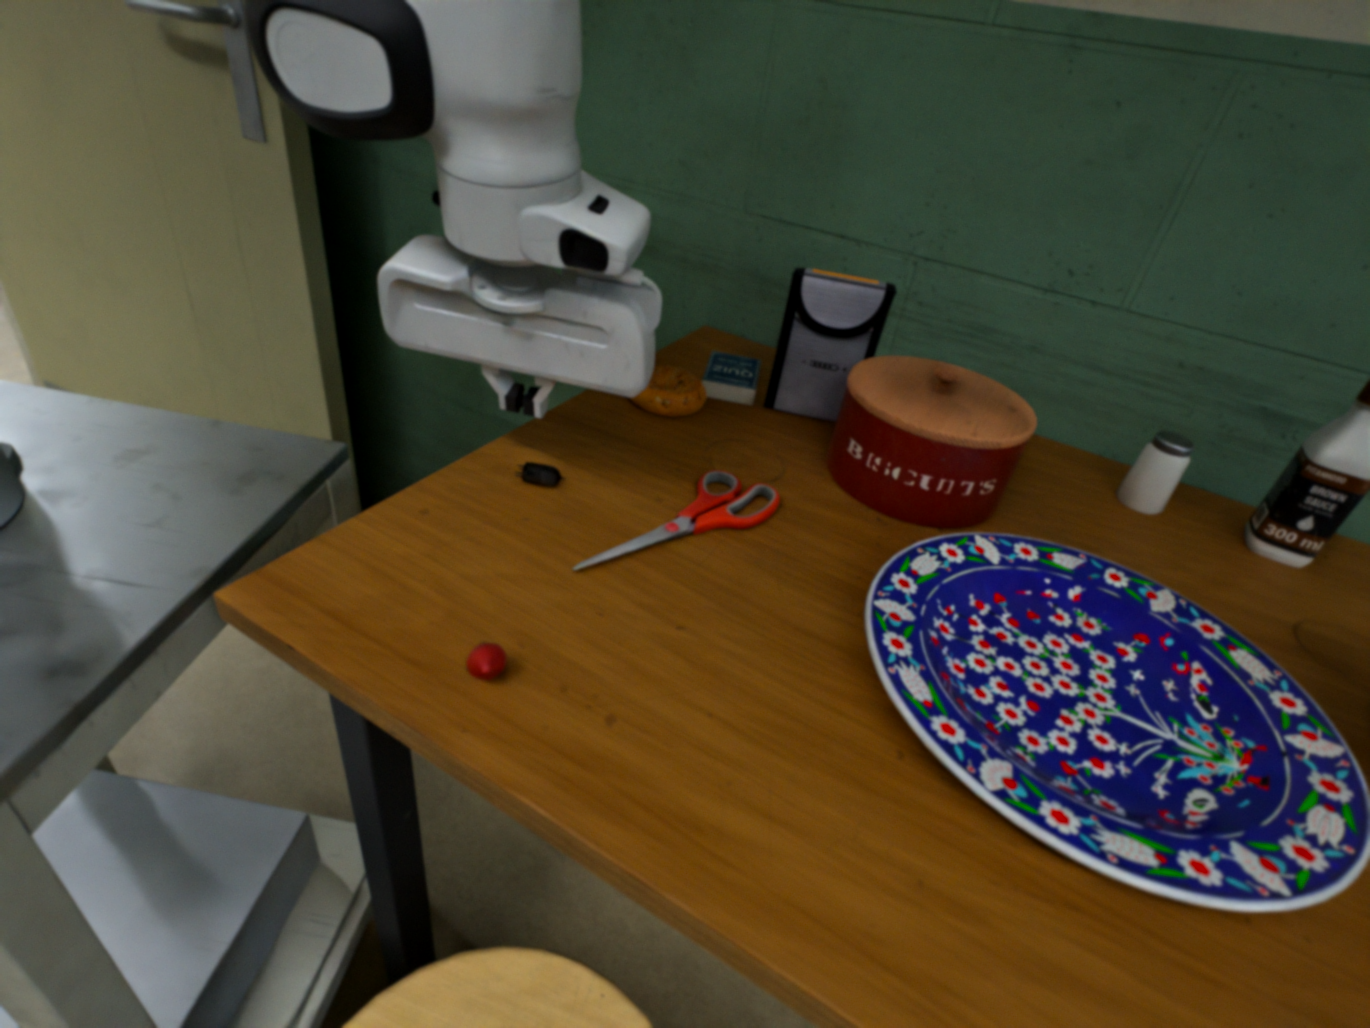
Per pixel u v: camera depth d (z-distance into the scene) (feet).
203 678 4.316
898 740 1.464
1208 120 2.172
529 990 1.887
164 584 1.563
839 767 1.392
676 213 3.173
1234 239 2.261
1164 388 2.530
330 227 4.345
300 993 2.654
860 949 1.118
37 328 5.067
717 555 1.892
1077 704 1.551
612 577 1.767
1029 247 2.551
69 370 5.155
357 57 1.201
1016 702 1.530
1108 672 1.645
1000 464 2.033
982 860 1.269
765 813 1.290
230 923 2.515
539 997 1.877
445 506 1.917
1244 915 1.246
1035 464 2.559
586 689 1.470
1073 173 2.395
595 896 3.558
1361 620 2.021
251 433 2.090
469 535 1.830
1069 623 1.765
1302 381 2.329
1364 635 1.965
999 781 1.275
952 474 2.019
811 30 2.601
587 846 1.205
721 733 1.423
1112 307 2.504
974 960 1.126
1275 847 1.241
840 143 2.715
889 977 1.090
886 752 1.436
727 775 1.345
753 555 1.912
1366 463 2.007
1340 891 1.181
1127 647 1.716
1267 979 1.160
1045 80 2.326
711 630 1.658
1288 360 2.324
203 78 3.420
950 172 2.574
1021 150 2.440
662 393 2.456
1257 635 1.904
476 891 3.506
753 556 1.908
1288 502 2.143
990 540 1.906
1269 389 2.381
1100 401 2.650
